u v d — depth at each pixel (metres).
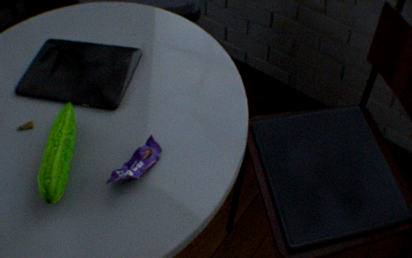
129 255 0.668
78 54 0.975
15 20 1.474
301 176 1.119
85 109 0.873
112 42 1.015
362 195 1.071
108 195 0.740
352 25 1.566
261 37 1.877
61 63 0.956
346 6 1.543
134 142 0.816
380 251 1.503
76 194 0.741
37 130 0.838
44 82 0.917
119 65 0.947
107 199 0.735
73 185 0.753
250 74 2.013
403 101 1.090
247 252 1.522
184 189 0.748
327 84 1.780
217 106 0.874
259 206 1.645
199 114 0.861
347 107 1.280
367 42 1.558
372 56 1.188
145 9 1.102
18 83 0.917
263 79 1.977
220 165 0.780
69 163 0.754
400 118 1.625
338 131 1.214
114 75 0.926
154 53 0.985
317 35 1.692
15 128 0.842
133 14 1.088
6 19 2.257
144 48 0.997
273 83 1.951
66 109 0.812
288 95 1.930
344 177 1.111
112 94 0.888
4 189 0.746
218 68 0.949
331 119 1.243
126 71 0.933
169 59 0.970
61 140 0.753
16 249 0.669
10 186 0.750
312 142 1.190
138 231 0.696
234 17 1.918
